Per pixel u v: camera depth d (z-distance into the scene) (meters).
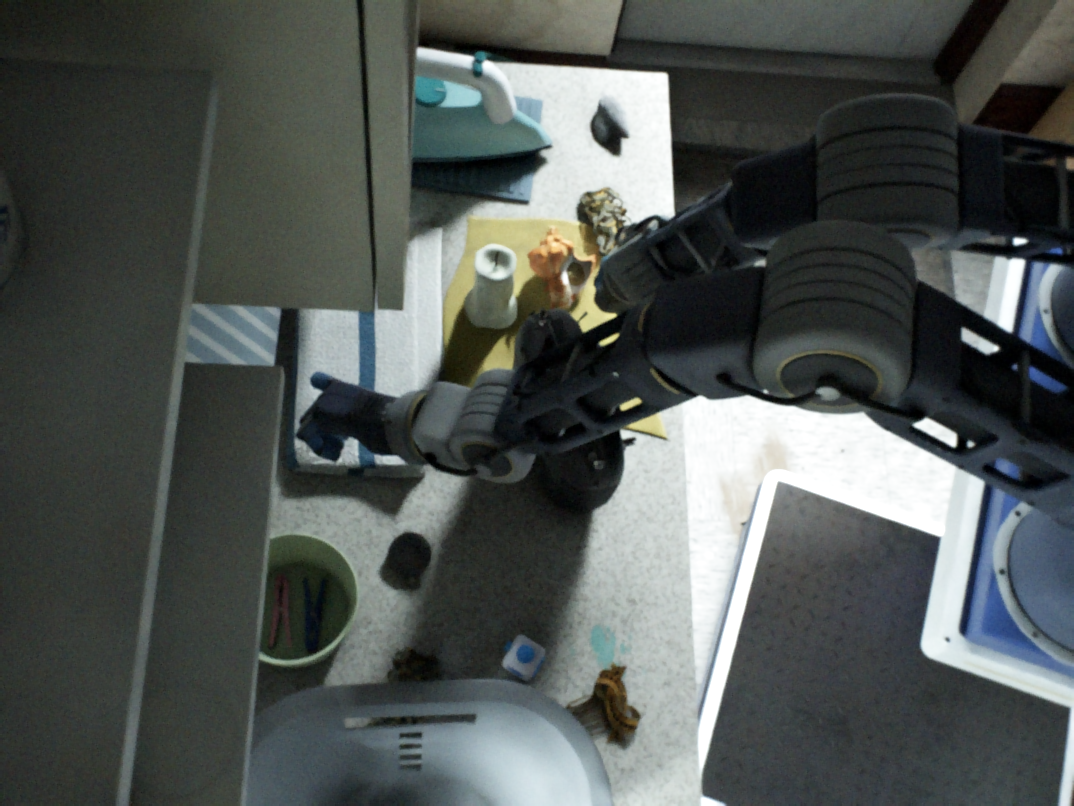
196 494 0.803
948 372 0.756
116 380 0.482
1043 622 1.011
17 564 0.449
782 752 1.941
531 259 1.367
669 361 0.800
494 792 1.145
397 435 1.014
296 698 0.961
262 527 0.799
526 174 1.453
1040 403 0.808
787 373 0.756
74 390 0.478
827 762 1.942
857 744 1.959
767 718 1.959
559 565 1.274
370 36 0.547
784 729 1.956
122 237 0.506
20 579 0.447
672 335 0.799
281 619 1.217
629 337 0.830
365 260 0.737
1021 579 1.020
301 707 0.959
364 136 0.618
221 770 0.738
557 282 1.373
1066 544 0.989
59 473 0.464
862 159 0.826
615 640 1.248
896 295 0.743
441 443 0.991
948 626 1.062
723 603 2.148
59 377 0.479
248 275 0.755
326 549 1.184
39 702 0.431
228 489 0.807
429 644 1.227
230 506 0.803
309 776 1.060
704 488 2.299
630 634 1.253
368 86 0.581
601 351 0.864
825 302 0.729
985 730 1.990
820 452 2.354
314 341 1.313
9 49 0.553
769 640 2.010
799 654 2.007
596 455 1.145
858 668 2.008
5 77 0.531
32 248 0.500
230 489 0.807
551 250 1.349
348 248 0.723
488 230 1.422
